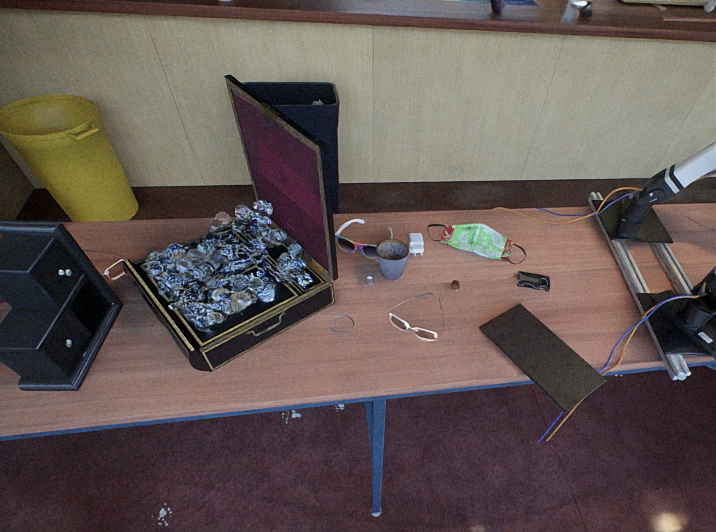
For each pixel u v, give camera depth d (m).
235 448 1.859
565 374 0.924
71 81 2.352
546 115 2.991
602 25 2.499
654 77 2.902
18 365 0.771
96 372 0.844
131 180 2.860
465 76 2.687
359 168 3.076
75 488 1.701
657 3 2.874
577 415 2.120
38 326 0.759
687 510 1.876
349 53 2.474
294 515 1.714
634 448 2.038
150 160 2.774
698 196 3.504
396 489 1.815
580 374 0.928
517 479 1.891
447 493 1.824
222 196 2.930
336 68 2.525
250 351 0.907
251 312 0.887
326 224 0.832
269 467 1.822
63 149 2.204
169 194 2.891
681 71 2.900
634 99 3.006
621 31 2.530
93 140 2.295
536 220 1.291
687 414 2.184
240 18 2.170
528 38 2.572
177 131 2.658
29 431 0.778
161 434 1.867
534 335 0.984
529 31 2.446
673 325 1.020
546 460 1.959
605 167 3.438
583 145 3.238
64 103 2.394
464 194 3.212
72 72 2.319
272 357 0.903
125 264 0.915
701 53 2.823
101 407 0.800
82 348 0.849
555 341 0.979
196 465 1.799
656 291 1.143
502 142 3.102
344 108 2.719
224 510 1.701
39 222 0.756
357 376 0.894
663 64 2.840
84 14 2.134
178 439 1.861
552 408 2.132
